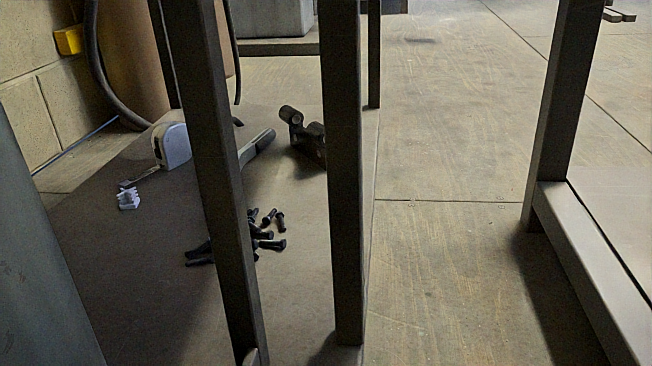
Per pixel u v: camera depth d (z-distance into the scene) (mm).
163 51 840
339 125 279
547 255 645
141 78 1063
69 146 1059
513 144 966
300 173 632
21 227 172
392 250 672
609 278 468
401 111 1168
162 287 440
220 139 249
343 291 342
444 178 853
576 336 519
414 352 511
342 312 352
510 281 603
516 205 761
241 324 314
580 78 576
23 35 920
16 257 166
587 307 475
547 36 1814
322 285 432
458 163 903
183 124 659
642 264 478
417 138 1017
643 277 461
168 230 525
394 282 612
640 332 406
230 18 880
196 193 597
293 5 1721
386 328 543
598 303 451
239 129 784
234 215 272
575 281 506
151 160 692
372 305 577
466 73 1430
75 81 1073
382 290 600
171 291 434
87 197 602
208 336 384
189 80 234
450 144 981
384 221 739
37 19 956
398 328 542
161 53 842
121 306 420
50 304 186
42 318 179
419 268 634
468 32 1950
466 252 660
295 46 1713
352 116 275
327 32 254
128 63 1044
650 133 981
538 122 641
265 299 419
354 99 270
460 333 531
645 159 880
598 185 621
